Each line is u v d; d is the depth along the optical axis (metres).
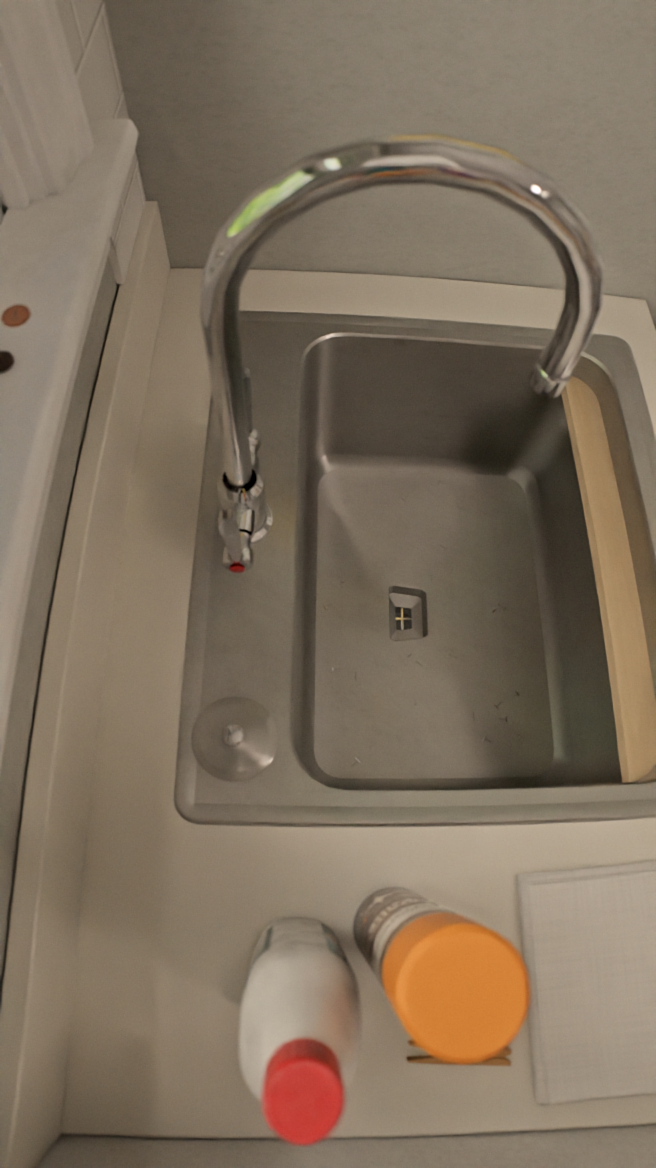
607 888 0.510
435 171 0.272
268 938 0.416
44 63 0.370
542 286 0.789
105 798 0.527
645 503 0.663
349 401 0.845
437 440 0.922
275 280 0.766
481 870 0.518
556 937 0.494
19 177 0.407
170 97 0.567
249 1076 0.305
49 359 0.370
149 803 0.527
